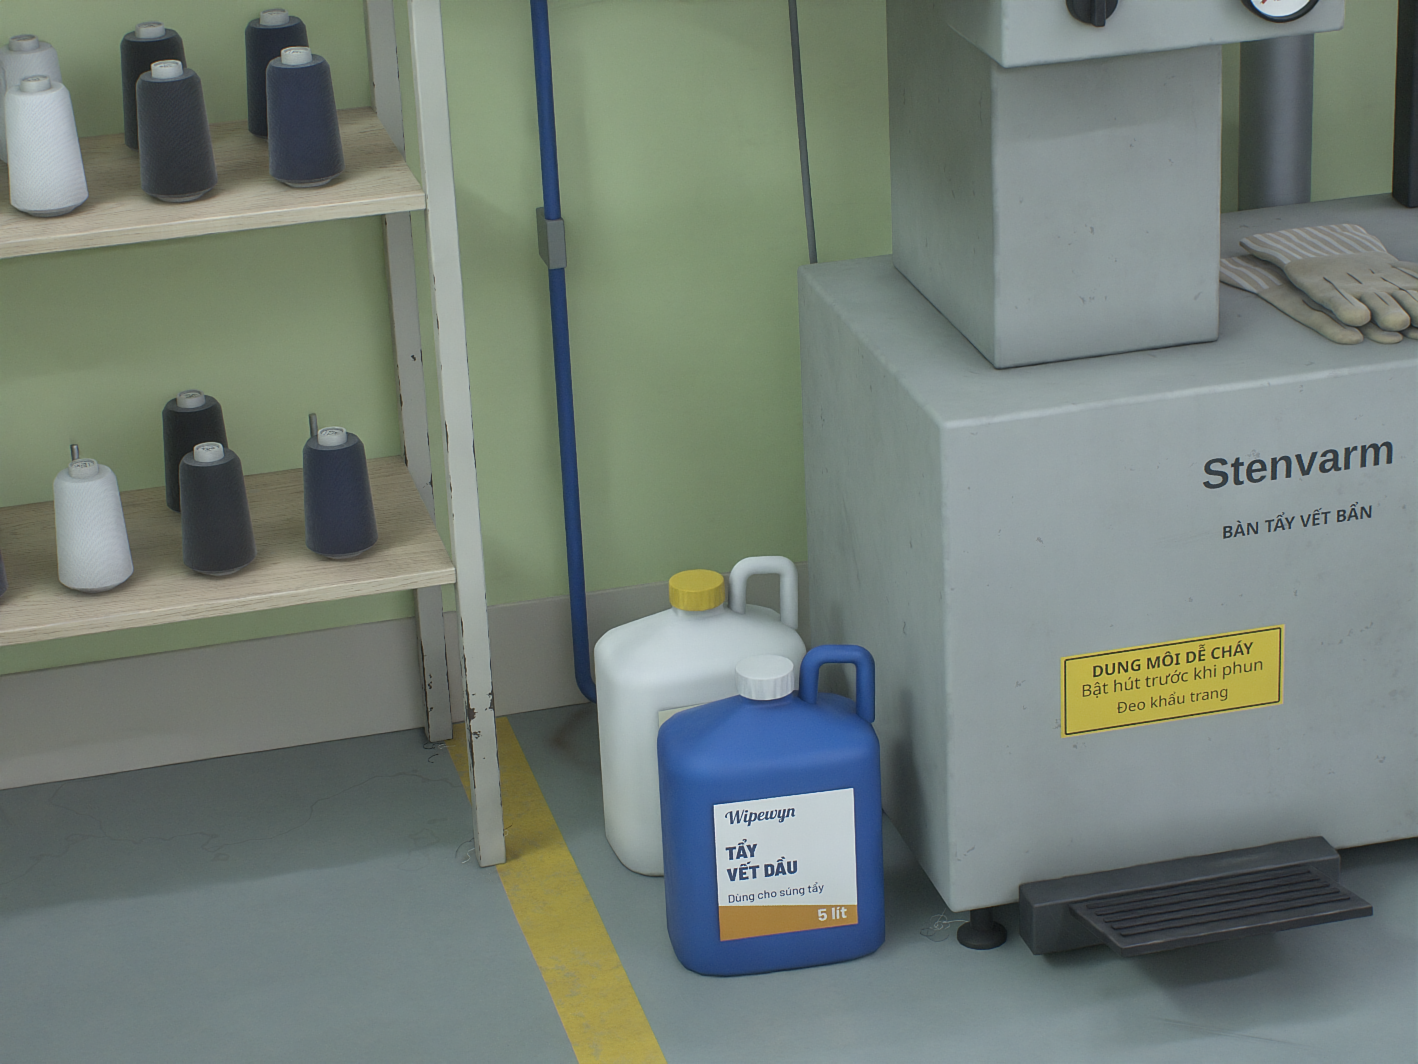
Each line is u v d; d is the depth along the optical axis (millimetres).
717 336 3397
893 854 3174
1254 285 3053
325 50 3198
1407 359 2876
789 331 3414
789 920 2963
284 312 3280
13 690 3346
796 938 2972
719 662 3091
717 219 3352
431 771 3376
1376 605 2951
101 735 3385
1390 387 2877
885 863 3158
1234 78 3431
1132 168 2857
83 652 3356
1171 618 2906
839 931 2978
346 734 3449
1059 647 2890
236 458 3057
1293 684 2960
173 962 3050
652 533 3457
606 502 3433
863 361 2995
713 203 3345
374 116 3169
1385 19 3448
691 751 2920
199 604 3026
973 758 2909
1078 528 2853
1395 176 3268
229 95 3191
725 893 2942
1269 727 2969
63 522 3029
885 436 2958
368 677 3432
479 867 3188
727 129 3321
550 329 3352
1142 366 2889
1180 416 2839
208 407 3175
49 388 3251
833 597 3213
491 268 3314
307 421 3325
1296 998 2905
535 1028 2917
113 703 3376
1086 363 2902
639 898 3119
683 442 3429
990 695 2891
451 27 3219
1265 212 3260
